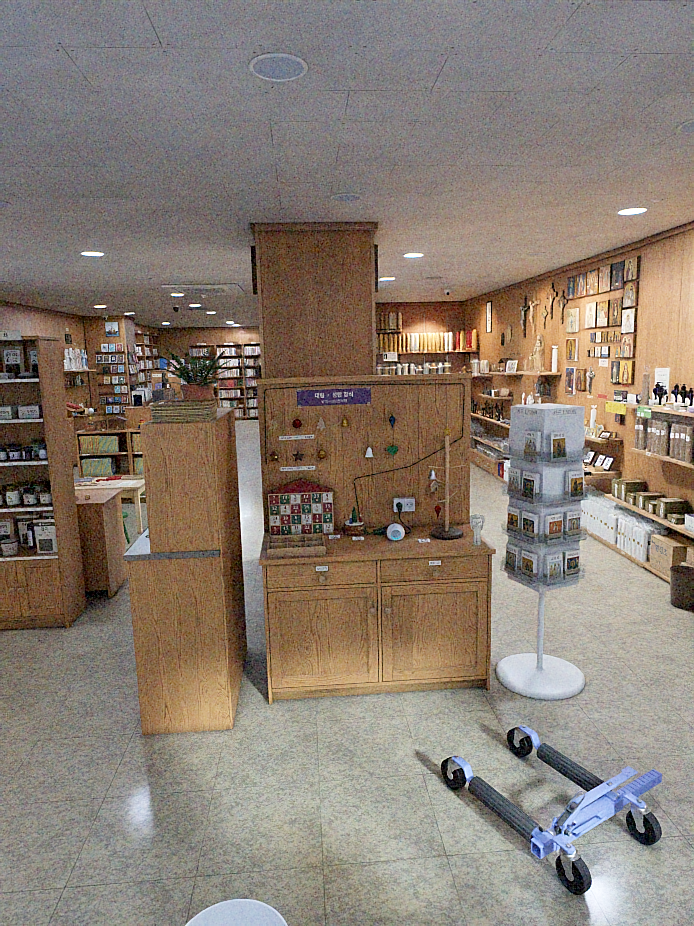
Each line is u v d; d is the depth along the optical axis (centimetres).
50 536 424.1
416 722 308.6
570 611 435.6
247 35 185.1
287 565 315.9
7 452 415.3
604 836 233.3
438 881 215.2
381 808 250.6
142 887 215.8
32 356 422.7
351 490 362.3
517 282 858.0
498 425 975.7
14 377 412.7
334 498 362.3
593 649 379.4
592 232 507.7
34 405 421.9
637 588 474.4
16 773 277.6
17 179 323.3
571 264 688.4
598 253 618.6
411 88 224.7
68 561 431.7
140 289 830.5
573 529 322.8
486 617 329.1
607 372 622.7
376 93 228.2
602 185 363.5
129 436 783.8
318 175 329.5
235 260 606.3
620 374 592.0
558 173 336.8
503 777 267.1
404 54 199.2
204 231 465.8
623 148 297.6
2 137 263.1
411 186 355.5
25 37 183.1
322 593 319.9
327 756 284.0
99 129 256.8
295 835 237.5
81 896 212.7
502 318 937.6
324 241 449.3
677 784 260.2
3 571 419.4
